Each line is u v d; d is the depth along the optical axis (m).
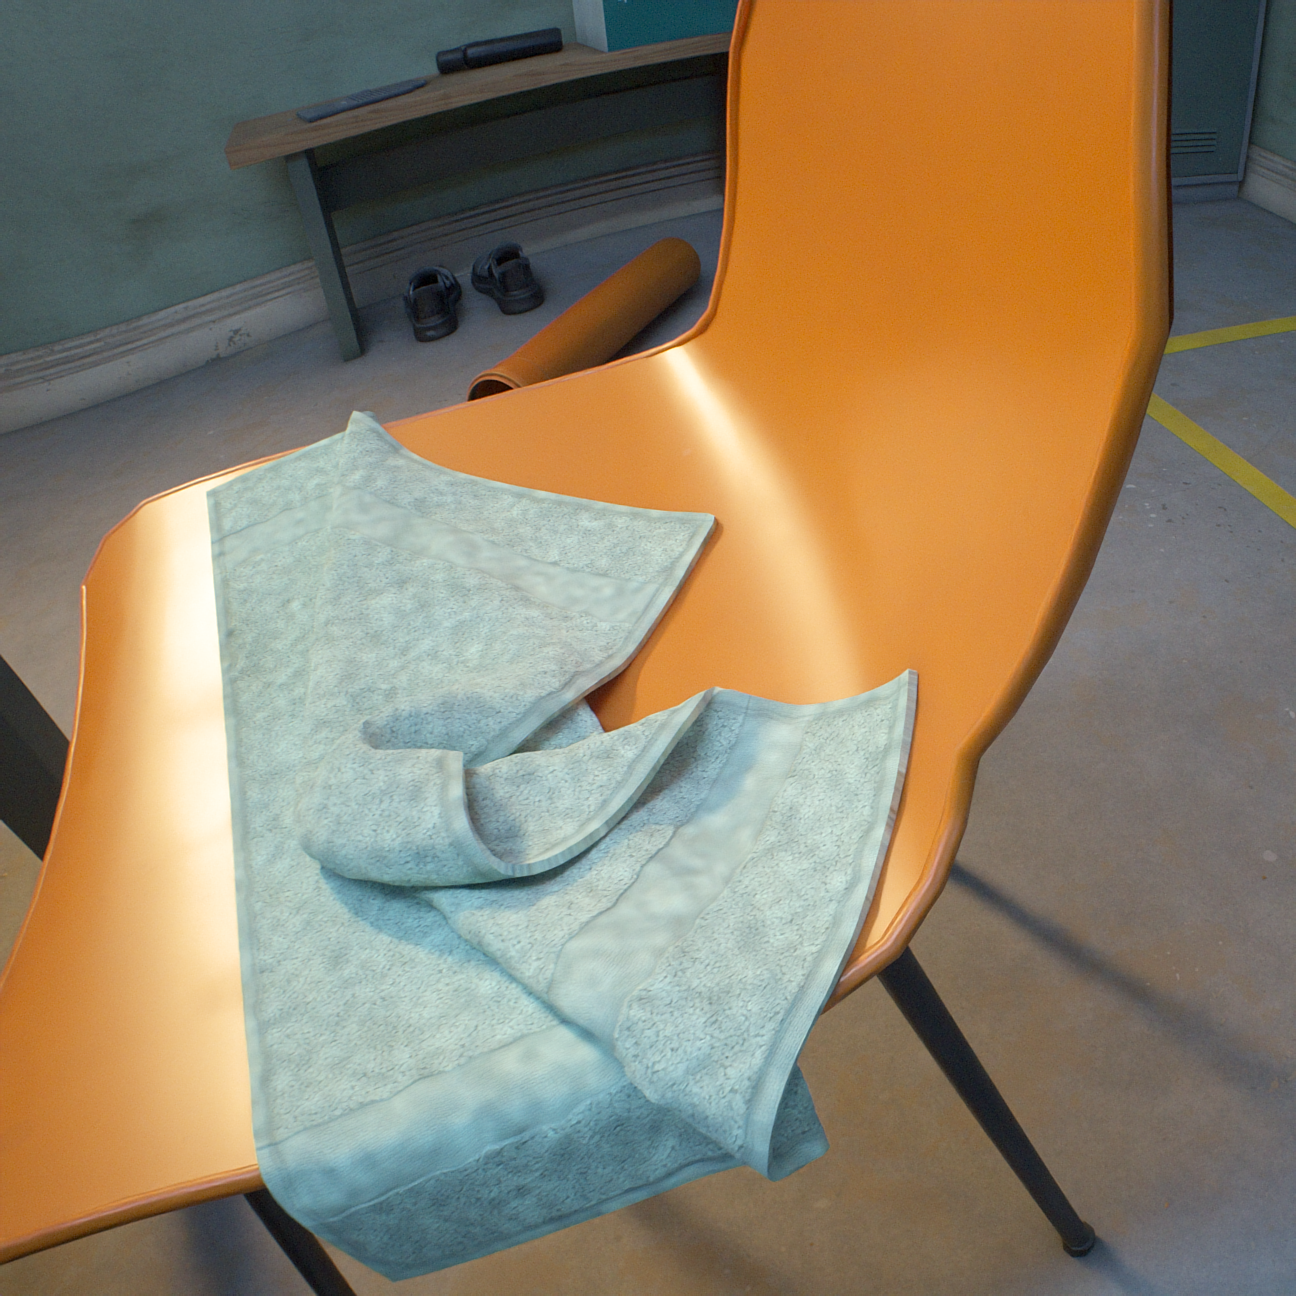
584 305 1.503
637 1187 0.305
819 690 0.413
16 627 1.142
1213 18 1.911
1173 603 1.197
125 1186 0.239
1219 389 1.572
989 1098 0.511
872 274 0.424
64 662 1.092
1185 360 1.637
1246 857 0.950
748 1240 0.698
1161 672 1.116
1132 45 0.187
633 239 2.022
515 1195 0.284
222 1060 0.283
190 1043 0.286
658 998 0.288
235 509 0.490
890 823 0.346
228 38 1.398
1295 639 1.162
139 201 1.477
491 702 0.385
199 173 1.505
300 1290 0.627
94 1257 0.618
